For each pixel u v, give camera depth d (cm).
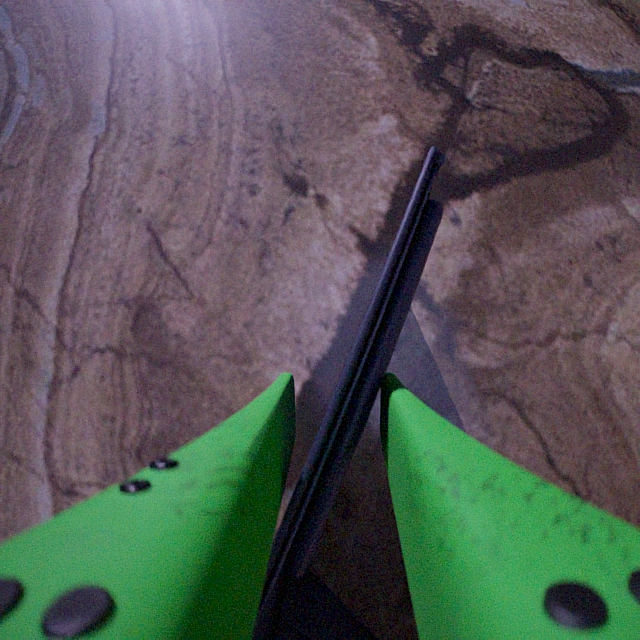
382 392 10.1
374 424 16.7
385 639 14.1
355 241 18.9
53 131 19.9
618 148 21.5
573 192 20.4
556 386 17.5
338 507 15.6
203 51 21.8
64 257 17.9
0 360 16.3
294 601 11.6
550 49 23.4
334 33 22.6
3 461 15.1
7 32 21.9
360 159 20.2
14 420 15.7
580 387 17.5
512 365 17.7
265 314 17.8
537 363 17.8
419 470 5.5
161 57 21.6
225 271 18.2
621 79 23.2
